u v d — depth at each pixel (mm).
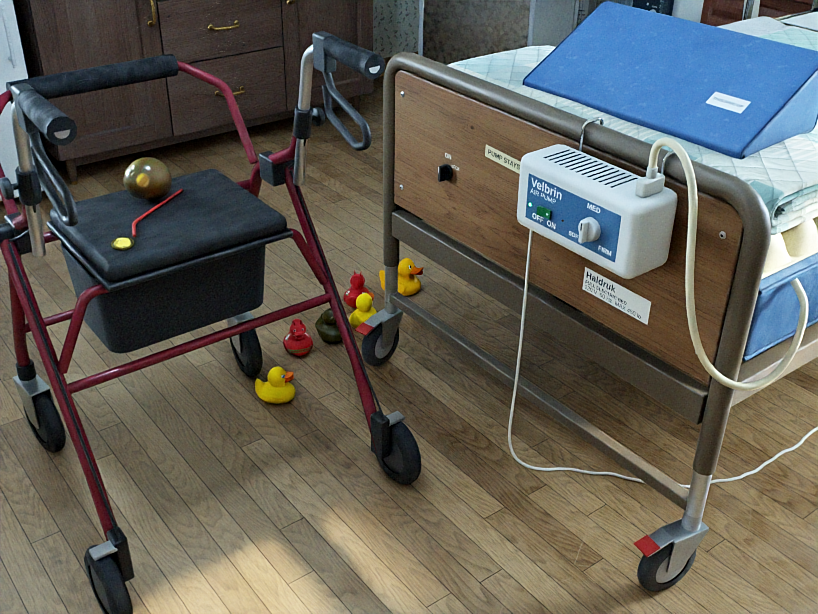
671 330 1526
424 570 1719
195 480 1921
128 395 2170
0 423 2075
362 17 3567
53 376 1549
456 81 1764
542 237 1714
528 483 1926
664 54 1734
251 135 3629
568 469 1959
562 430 2078
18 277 1546
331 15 3481
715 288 1427
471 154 1808
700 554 1761
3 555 1738
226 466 1960
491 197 1798
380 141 3591
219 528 1804
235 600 1653
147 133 3230
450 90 1802
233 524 1814
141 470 1946
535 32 3394
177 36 3148
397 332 2283
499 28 3435
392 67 1916
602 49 1808
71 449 2001
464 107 1781
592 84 1756
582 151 1549
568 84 1782
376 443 1861
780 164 1512
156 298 1657
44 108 1201
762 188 1436
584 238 1431
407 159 1988
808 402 2179
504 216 1784
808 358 1648
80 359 2294
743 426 2098
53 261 2726
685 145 1577
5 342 2355
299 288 2608
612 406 2156
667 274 1496
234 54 3319
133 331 1661
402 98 1936
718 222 1385
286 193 3162
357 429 2072
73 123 1190
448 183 1896
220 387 2201
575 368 2287
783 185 1437
